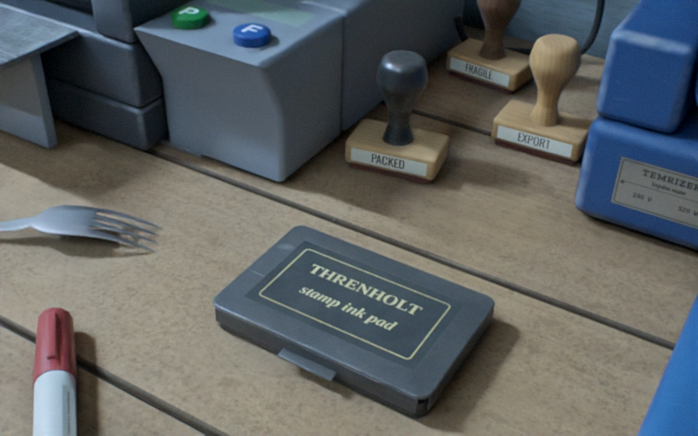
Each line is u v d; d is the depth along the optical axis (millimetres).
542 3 723
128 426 381
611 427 386
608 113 475
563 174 557
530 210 523
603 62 695
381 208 522
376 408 392
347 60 557
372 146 543
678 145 460
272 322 413
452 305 425
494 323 440
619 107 469
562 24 722
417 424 385
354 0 552
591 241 498
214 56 487
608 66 462
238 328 421
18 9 561
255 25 501
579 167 564
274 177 536
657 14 469
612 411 394
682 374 314
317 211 519
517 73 633
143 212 515
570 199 533
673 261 485
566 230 507
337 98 561
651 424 296
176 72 529
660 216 482
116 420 384
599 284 467
